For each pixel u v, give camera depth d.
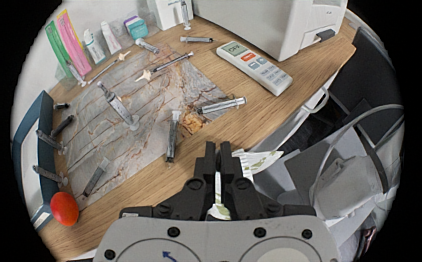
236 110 0.245
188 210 0.072
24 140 0.257
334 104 1.165
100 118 0.257
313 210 0.071
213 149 0.117
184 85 0.271
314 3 0.188
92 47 0.284
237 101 0.240
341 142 0.412
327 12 0.224
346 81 0.511
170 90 0.269
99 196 0.196
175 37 0.351
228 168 0.095
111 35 0.297
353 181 0.264
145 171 0.213
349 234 0.278
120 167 0.215
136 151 0.224
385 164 0.168
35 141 0.248
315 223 0.050
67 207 0.155
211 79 0.276
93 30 0.331
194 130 0.233
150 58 0.316
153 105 0.258
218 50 0.290
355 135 0.416
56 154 0.234
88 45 0.272
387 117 0.355
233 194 0.082
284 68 0.282
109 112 0.261
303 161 0.401
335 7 0.220
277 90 0.239
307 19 0.209
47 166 0.194
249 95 0.256
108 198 0.197
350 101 0.547
